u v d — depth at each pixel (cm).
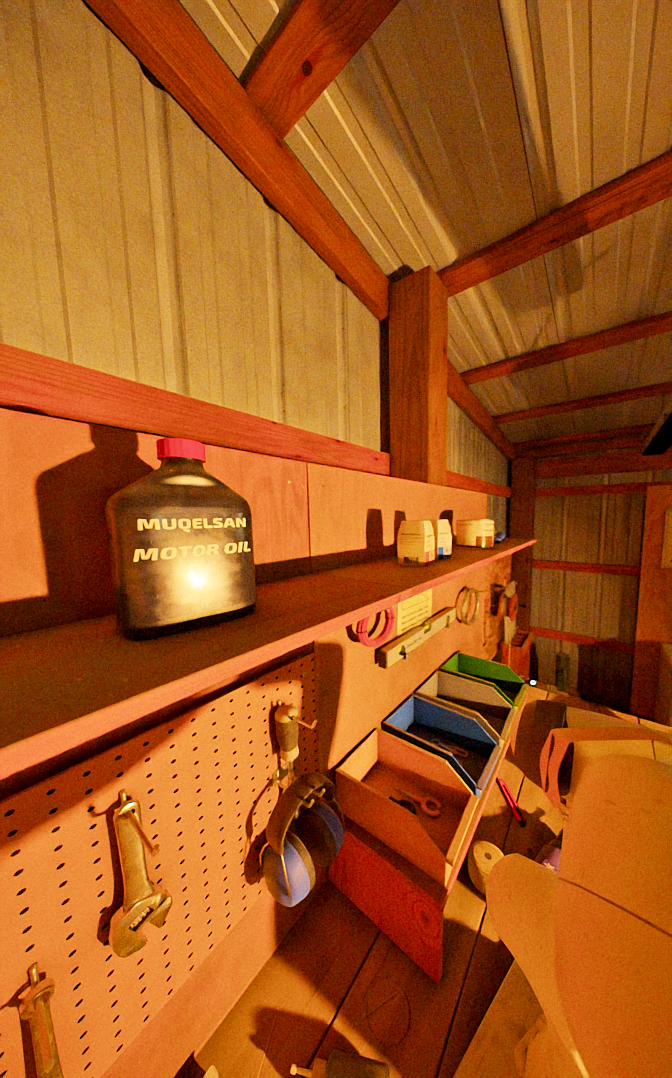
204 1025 44.0
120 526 24.0
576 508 234.6
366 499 68.2
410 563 62.4
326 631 29.9
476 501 128.5
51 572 29.3
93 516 31.6
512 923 35.8
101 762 31.2
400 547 63.2
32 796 27.4
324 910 59.3
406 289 93.8
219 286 60.2
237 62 56.6
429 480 95.5
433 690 99.4
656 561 197.0
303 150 68.8
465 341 129.0
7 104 38.3
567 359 139.0
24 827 27.1
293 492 51.9
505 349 133.9
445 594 106.8
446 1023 45.9
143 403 47.7
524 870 39.4
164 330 54.8
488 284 100.7
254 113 59.6
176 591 26.4
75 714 16.1
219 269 60.0
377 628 74.2
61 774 28.9
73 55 42.7
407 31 52.3
